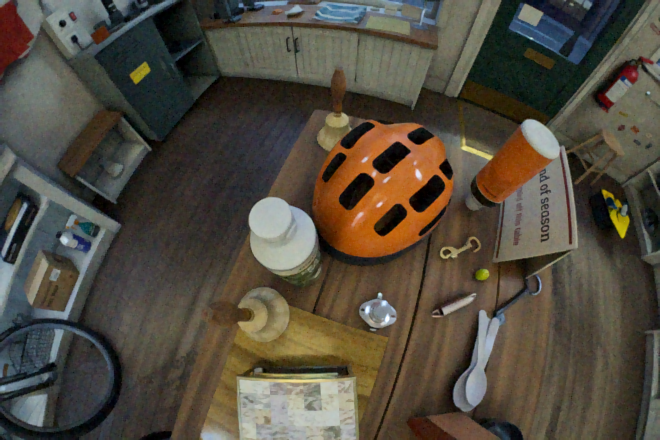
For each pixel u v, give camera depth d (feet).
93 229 3.200
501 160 0.828
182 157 4.465
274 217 0.510
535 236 0.858
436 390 0.818
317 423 0.621
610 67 2.239
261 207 0.521
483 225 1.170
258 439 0.585
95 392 2.273
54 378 1.498
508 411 0.718
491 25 3.236
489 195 0.974
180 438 0.693
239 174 4.198
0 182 1.222
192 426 0.731
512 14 2.799
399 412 0.785
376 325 0.918
